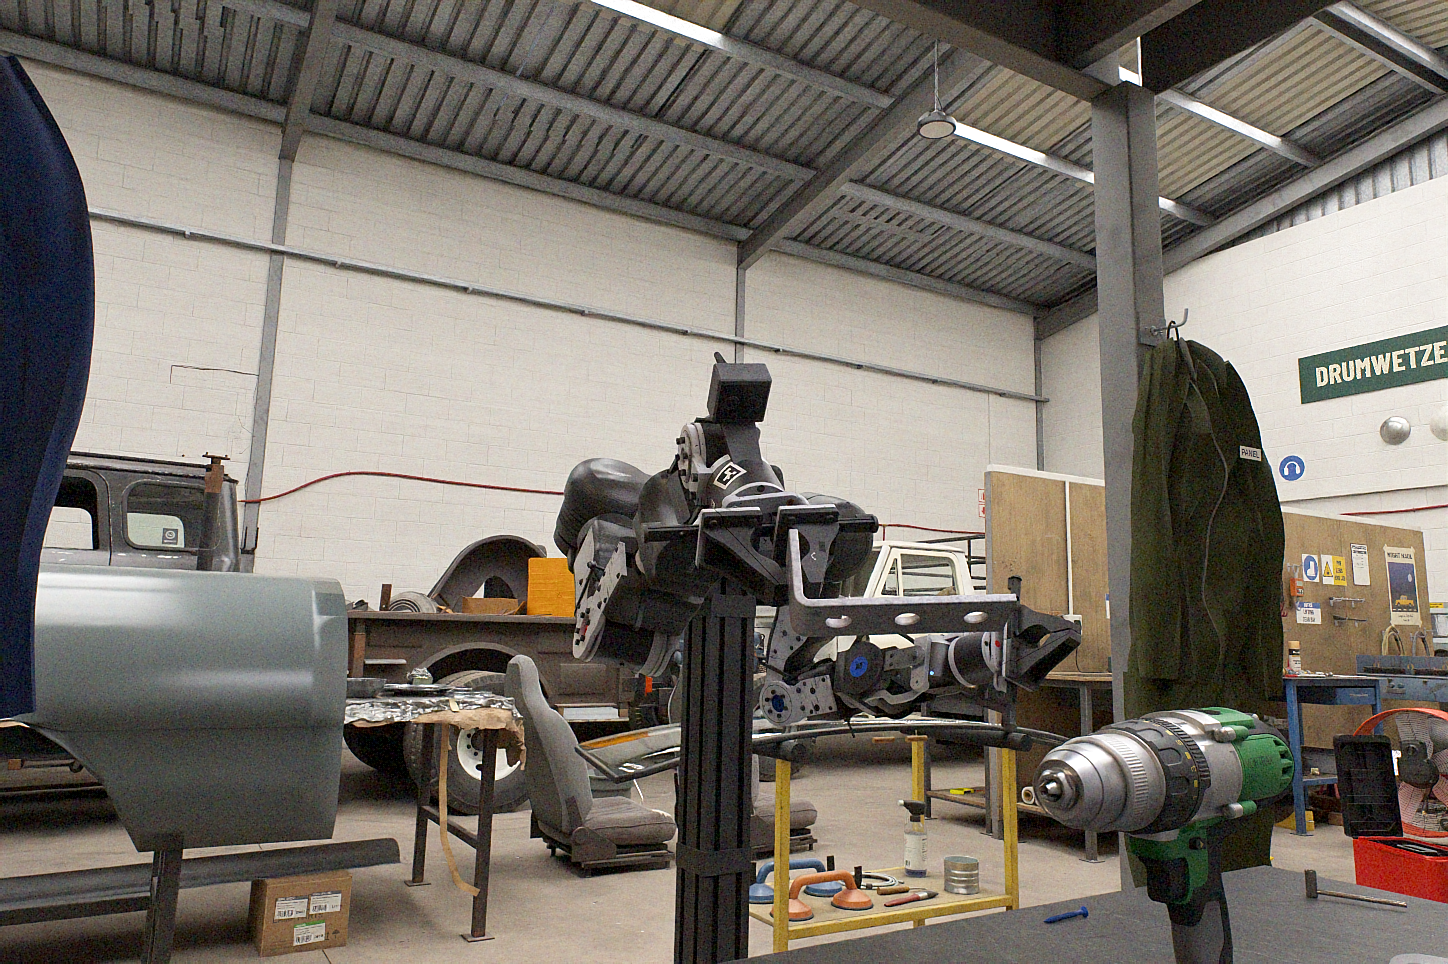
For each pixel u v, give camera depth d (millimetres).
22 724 2825
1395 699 7526
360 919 3644
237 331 8691
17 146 1028
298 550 8716
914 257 12321
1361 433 10168
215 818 1943
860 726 2680
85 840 4877
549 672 6416
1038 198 11291
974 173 10703
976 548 12821
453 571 7210
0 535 1004
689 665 1173
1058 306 13747
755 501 718
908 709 1229
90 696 1867
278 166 9039
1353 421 10247
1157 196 2267
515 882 4218
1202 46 2235
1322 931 963
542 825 4628
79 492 6448
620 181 10412
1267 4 2112
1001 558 5642
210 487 3807
